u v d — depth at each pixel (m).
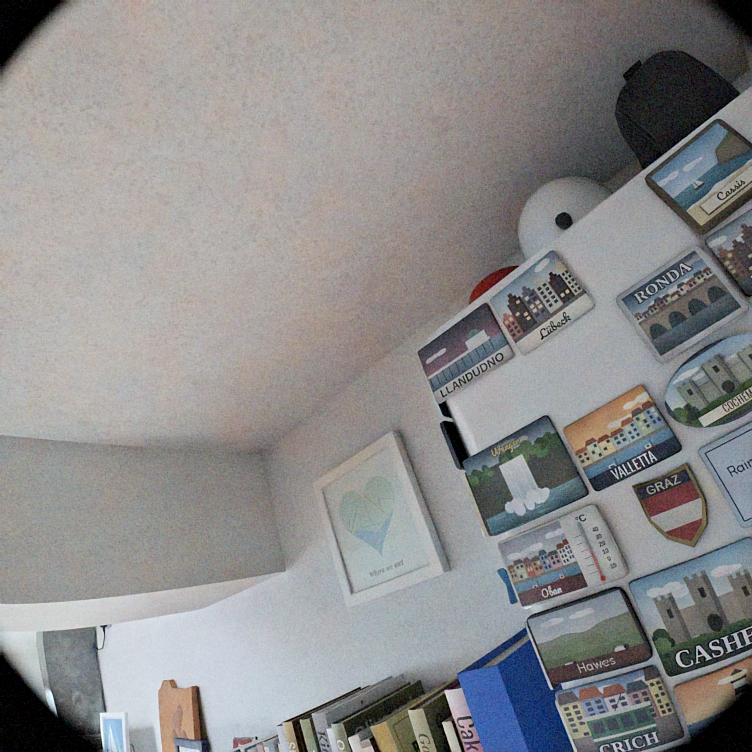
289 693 0.844
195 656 1.119
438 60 0.393
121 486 0.771
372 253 0.593
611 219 0.307
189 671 1.129
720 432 0.237
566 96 0.468
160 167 0.397
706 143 0.261
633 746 0.221
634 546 0.256
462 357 0.368
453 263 0.667
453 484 0.690
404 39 0.367
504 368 0.343
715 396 0.235
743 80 0.492
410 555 0.700
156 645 1.295
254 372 0.749
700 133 0.265
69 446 0.738
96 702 1.545
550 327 0.321
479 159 0.512
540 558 0.288
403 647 0.688
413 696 0.602
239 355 0.694
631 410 0.272
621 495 0.268
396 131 0.448
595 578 0.262
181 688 1.125
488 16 0.368
